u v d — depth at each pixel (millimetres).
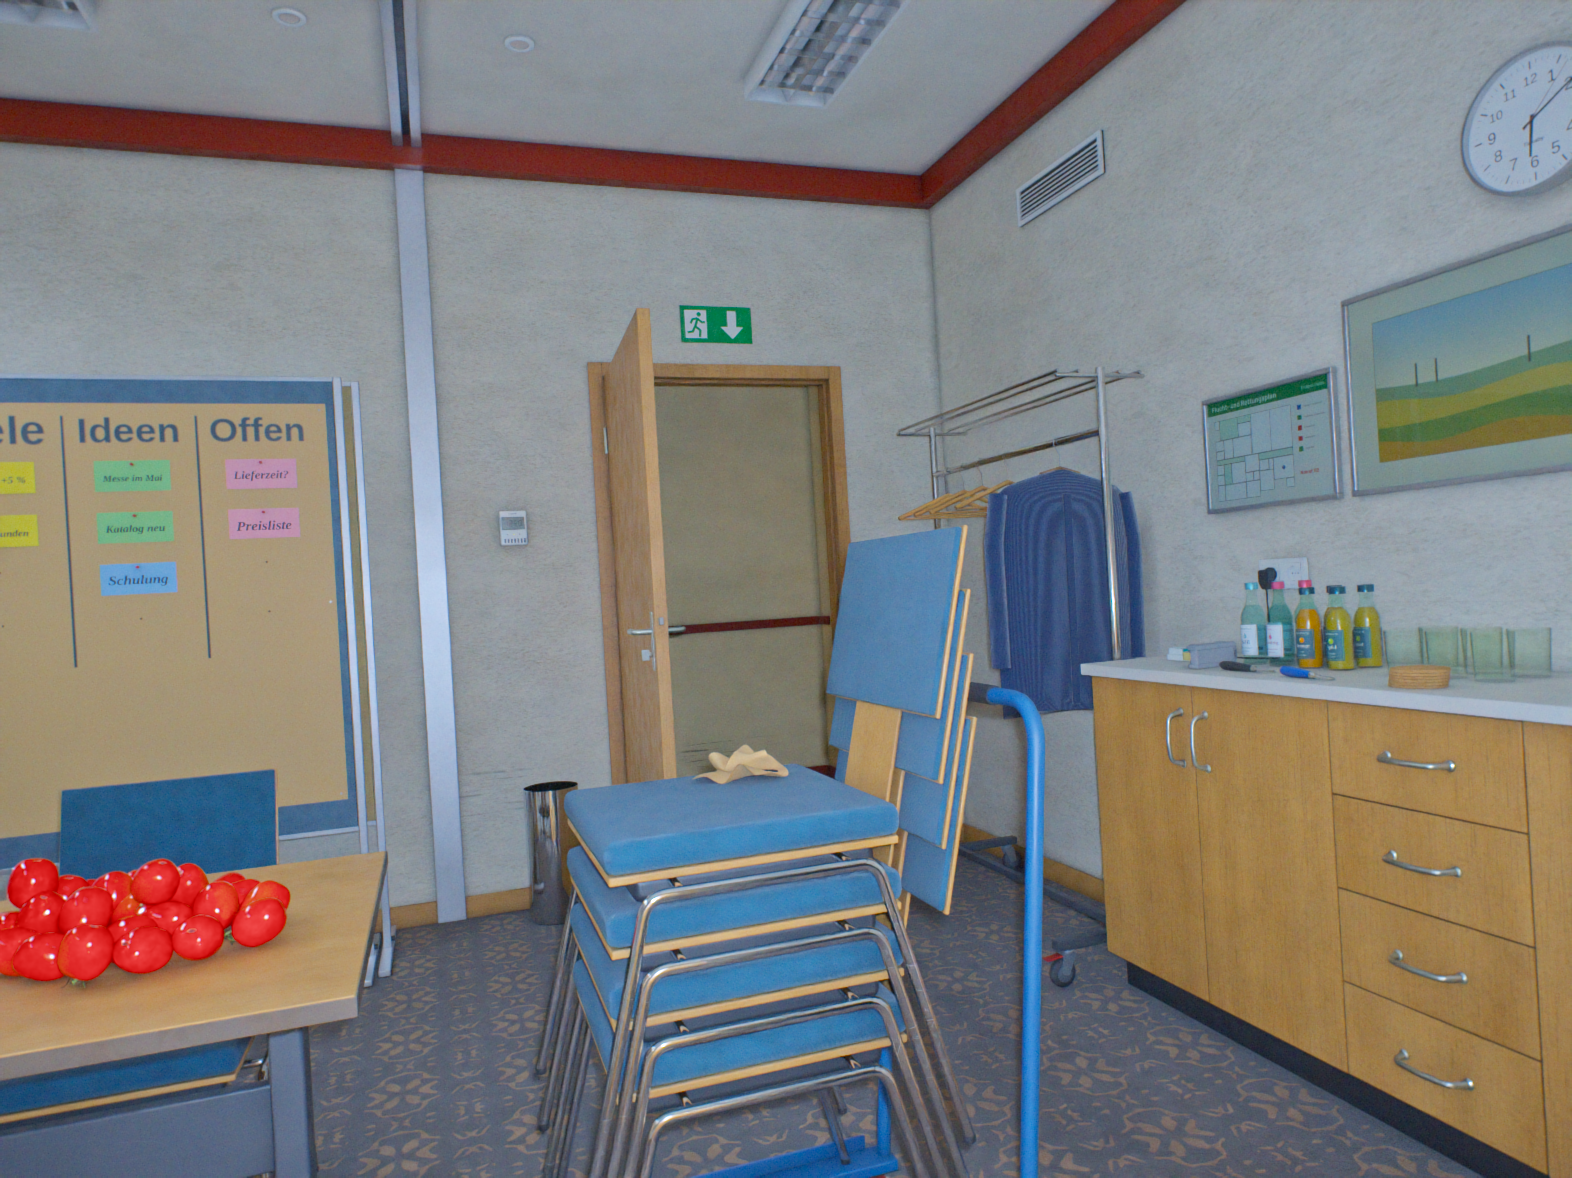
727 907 1303
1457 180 2186
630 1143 1221
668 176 3993
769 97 3467
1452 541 2242
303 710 3282
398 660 3704
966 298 4175
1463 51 2158
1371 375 2399
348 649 3389
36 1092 1571
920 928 3364
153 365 3469
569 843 3646
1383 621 2416
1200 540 2978
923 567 1504
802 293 4241
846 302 4305
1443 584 2267
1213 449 2895
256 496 3250
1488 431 2142
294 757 3271
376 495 3691
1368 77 2374
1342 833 2043
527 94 3464
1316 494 2567
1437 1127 1945
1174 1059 2373
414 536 3730
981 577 4185
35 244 3365
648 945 1274
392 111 3416
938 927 3363
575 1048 1652
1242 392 2767
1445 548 2258
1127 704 2663
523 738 3842
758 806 1417
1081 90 3388
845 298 4304
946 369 4368
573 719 3904
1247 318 2762
